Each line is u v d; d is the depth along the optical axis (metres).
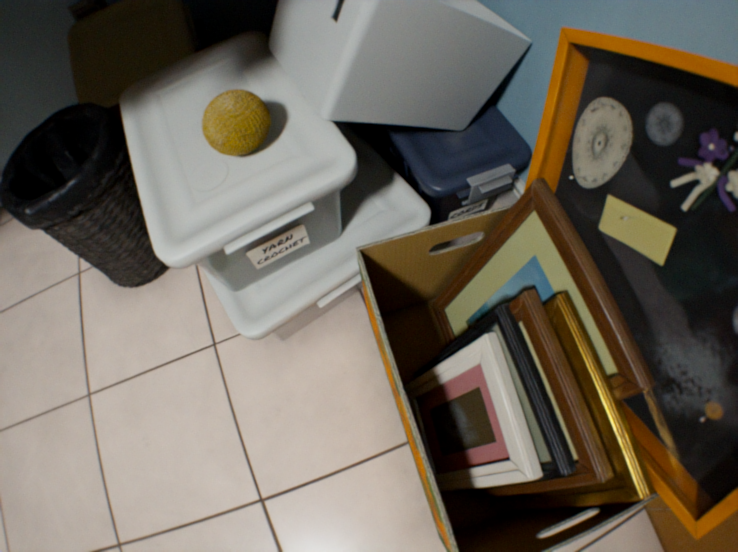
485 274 0.622
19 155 0.577
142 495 0.638
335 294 0.643
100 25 0.692
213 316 0.788
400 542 0.606
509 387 0.480
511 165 0.654
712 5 0.285
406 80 0.515
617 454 0.382
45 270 0.850
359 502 0.637
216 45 0.621
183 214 0.472
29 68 0.715
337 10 0.603
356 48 0.432
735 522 0.411
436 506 0.426
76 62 0.683
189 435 0.688
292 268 0.648
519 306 0.484
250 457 0.671
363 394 0.717
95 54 0.693
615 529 0.592
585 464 0.404
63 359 0.752
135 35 0.707
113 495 0.636
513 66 0.645
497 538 0.481
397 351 0.743
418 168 0.654
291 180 0.486
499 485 0.518
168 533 0.610
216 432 0.690
